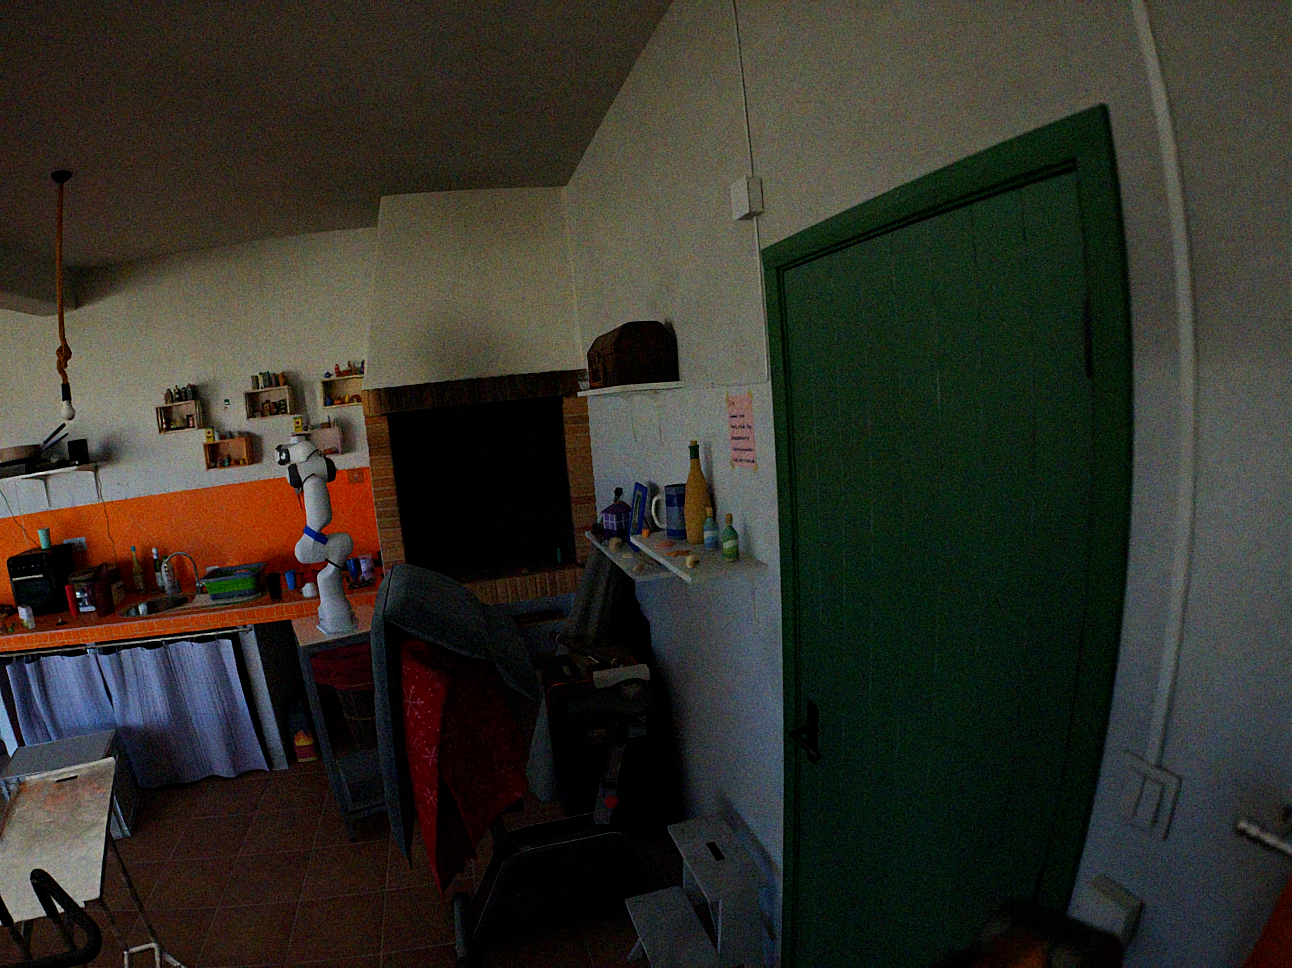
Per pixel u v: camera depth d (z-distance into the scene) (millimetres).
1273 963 384
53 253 2678
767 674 1668
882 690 1175
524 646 1878
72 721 2786
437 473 3894
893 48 871
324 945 1975
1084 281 657
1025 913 392
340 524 3821
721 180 1550
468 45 1787
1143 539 627
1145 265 572
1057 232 679
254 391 3454
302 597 3204
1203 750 554
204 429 3503
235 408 3545
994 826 891
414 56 1798
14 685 2593
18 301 2605
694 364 1904
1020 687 835
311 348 3632
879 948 1223
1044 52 619
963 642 948
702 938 1737
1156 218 546
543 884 2002
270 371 3578
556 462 3913
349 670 3386
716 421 1800
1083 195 618
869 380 1110
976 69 729
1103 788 690
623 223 2417
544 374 3295
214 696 3012
